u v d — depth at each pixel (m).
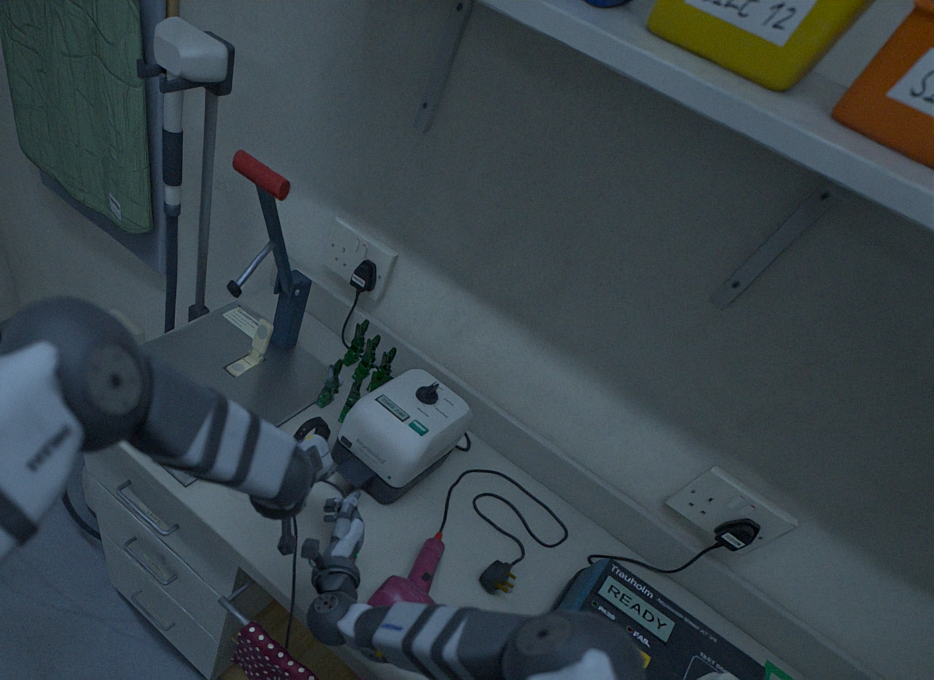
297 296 0.917
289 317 0.958
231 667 1.551
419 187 0.841
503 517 0.931
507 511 0.940
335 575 0.636
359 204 0.924
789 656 0.872
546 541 0.921
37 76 1.138
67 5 0.970
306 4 0.794
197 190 1.147
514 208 0.771
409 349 1.007
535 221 0.764
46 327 0.274
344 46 0.794
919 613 0.736
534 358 0.881
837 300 0.611
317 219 0.996
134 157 1.093
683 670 0.723
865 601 0.770
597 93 0.642
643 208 0.676
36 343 0.274
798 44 0.428
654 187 0.658
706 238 0.654
